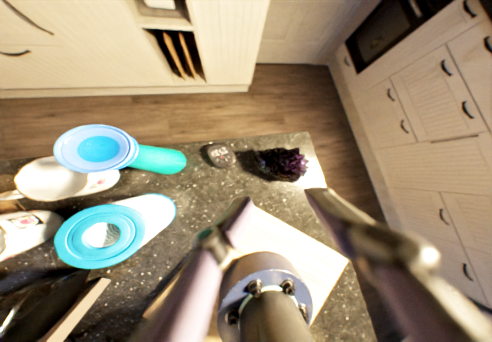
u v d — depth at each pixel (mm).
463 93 739
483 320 924
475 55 682
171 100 1179
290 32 1121
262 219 237
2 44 615
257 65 1396
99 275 200
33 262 191
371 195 1361
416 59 873
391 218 1291
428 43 813
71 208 208
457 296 996
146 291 207
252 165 270
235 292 172
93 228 150
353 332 248
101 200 217
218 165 244
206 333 196
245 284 175
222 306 167
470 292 883
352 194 1326
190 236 229
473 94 712
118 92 1084
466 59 708
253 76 1365
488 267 793
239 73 1012
